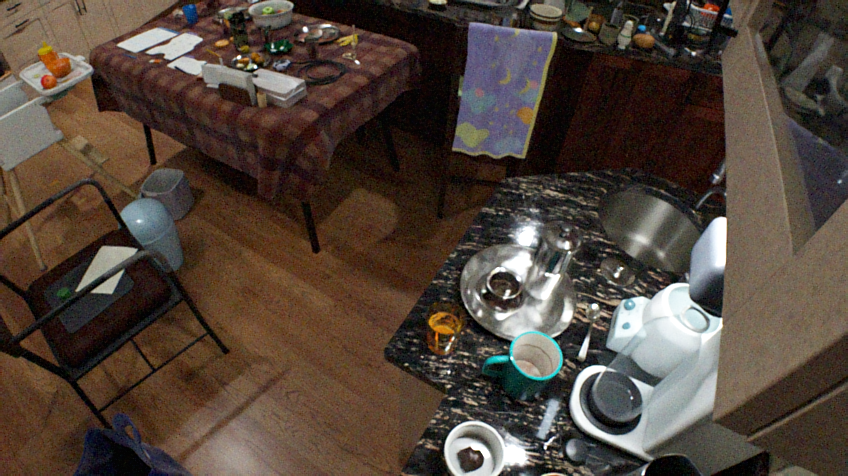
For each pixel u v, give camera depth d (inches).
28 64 99.92
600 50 68.66
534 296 32.37
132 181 91.22
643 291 33.55
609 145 83.88
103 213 83.99
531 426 25.85
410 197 92.51
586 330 30.80
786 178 8.53
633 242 46.95
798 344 5.64
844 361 4.95
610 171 44.12
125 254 54.30
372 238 83.87
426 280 77.83
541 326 30.72
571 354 29.41
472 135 70.67
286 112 59.08
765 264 7.79
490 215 38.32
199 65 68.71
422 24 86.25
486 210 38.72
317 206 88.95
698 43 74.91
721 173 30.98
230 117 58.98
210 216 85.21
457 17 71.75
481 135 70.83
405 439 44.75
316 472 54.81
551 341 25.78
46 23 102.71
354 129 68.90
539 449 24.90
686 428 20.24
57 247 76.92
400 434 44.36
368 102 69.08
